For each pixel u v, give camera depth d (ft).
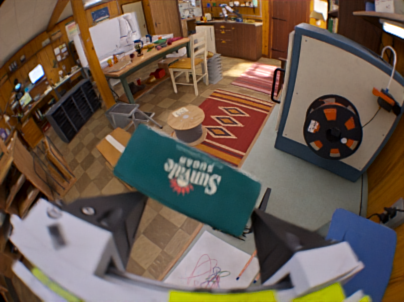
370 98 0.925
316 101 1.340
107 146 3.977
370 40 1.327
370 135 1.126
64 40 7.594
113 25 9.432
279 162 2.050
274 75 1.521
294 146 1.938
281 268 0.203
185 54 13.030
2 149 2.012
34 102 7.076
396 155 0.970
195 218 0.301
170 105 7.613
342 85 1.081
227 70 9.741
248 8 8.805
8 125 5.507
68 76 8.246
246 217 0.309
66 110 6.629
